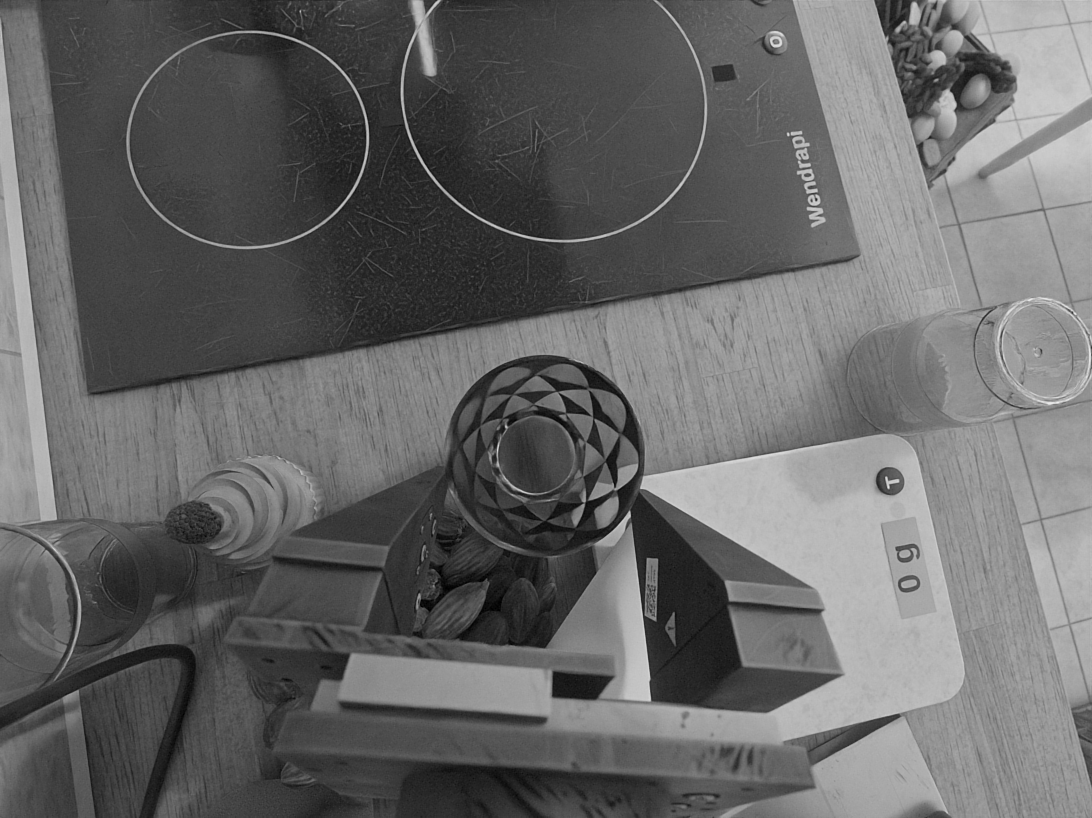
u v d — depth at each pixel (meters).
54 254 0.279
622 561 0.215
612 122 0.308
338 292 0.284
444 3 0.307
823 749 0.281
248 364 0.277
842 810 0.271
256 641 0.087
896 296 0.318
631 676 0.182
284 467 0.250
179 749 0.260
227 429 0.278
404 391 0.288
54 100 0.282
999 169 1.320
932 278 0.322
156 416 0.275
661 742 0.085
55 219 0.281
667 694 0.139
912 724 0.292
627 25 0.316
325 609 0.097
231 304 0.279
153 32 0.291
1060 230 1.375
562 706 0.092
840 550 0.280
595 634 0.193
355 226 0.289
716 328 0.306
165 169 0.283
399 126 0.297
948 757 0.292
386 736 0.080
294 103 0.293
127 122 0.284
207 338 0.276
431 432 0.286
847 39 0.334
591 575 0.286
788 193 0.313
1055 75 1.425
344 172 0.291
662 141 0.309
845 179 0.324
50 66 0.284
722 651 0.110
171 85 0.288
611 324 0.301
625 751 0.083
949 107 1.189
